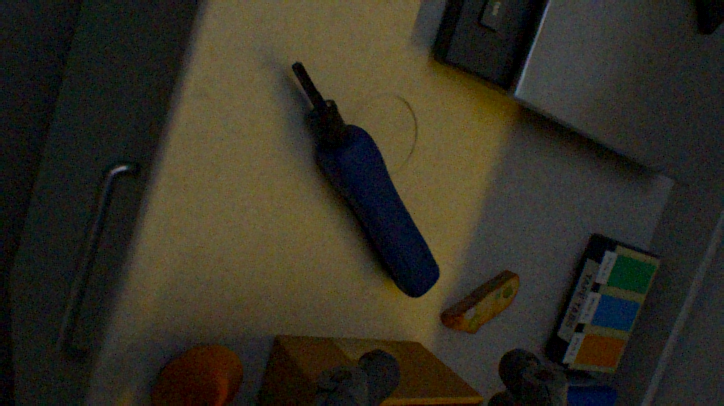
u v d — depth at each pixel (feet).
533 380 0.664
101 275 1.680
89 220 1.365
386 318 1.589
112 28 2.315
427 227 1.571
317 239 1.404
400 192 1.491
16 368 2.597
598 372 2.033
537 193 1.754
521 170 1.691
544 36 1.381
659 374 2.045
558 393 0.651
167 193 1.190
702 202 2.013
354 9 1.284
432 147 1.502
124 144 1.766
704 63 1.733
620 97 1.583
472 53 1.375
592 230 1.942
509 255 1.769
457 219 1.618
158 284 1.235
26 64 3.468
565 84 1.462
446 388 1.431
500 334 1.853
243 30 1.174
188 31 1.152
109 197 1.365
